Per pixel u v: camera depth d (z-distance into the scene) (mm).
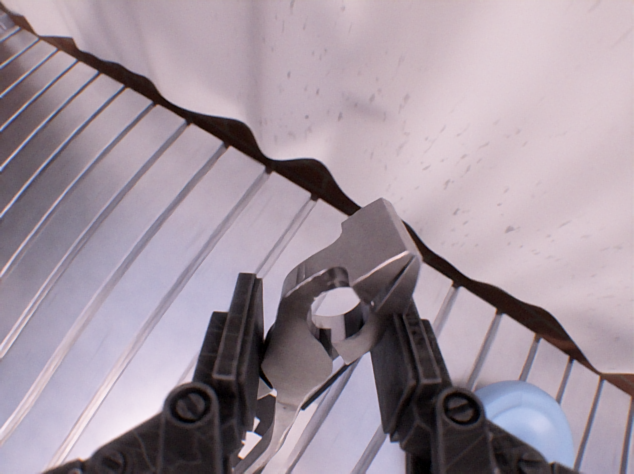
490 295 593
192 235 307
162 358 266
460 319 304
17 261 284
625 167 142
